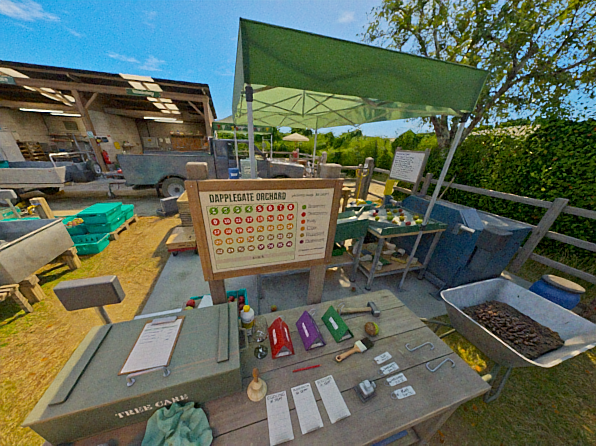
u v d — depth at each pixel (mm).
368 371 901
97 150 6860
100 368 699
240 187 797
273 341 984
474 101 1639
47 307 2101
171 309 2150
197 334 835
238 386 785
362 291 2537
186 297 2320
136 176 5053
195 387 710
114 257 2999
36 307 2093
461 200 4216
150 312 2102
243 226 884
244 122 4113
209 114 7778
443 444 1254
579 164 2808
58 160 7605
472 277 2694
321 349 988
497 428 1343
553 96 3298
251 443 672
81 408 596
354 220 2511
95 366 705
